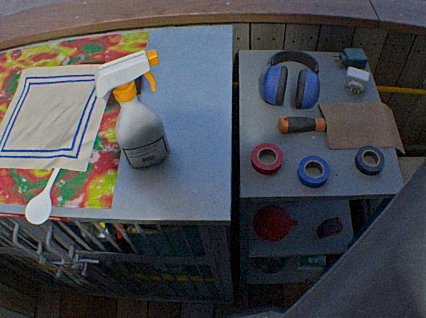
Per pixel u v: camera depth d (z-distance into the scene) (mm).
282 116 776
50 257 922
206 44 791
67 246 802
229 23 880
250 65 862
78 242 867
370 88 820
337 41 918
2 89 753
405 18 831
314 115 776
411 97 1096
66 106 704
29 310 1317
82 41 824
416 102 1118
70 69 750
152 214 576
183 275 1299
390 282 104
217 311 1402
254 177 699
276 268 1344
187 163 626
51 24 852
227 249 761
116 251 1380
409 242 111
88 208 583
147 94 714
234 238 1572
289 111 783
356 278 107
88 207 582
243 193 682
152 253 1161
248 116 777
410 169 1118
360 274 108
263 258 1367
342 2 857
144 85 728
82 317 1375
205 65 753
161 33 821
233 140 1336
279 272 1347
